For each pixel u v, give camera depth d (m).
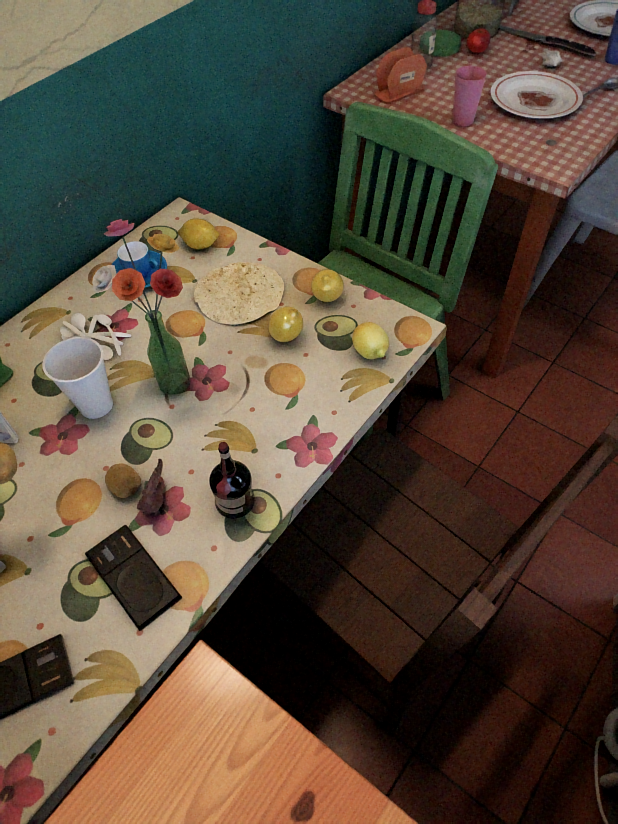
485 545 1.262
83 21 1.098
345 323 1.215
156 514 0.974
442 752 1.451
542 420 1.978
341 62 1.733
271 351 1.178
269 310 1.233
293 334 1.149
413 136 1.487
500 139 1.562
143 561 0.932
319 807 0.584
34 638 0.881
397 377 1.134
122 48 1.182
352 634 1.168
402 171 1.564
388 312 1.229
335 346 1.181
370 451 1.399
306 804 0.586
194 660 0.664
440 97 1.685
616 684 1.497
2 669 0.848
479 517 1.298
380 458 1.387
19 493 1.017
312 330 1.207
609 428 0.888
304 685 1.543
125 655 0.864
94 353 1.061
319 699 1.524
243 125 1.543
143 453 1.055
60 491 1.017
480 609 0.747
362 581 1.226
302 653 1.587
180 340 1.201
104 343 1.202
